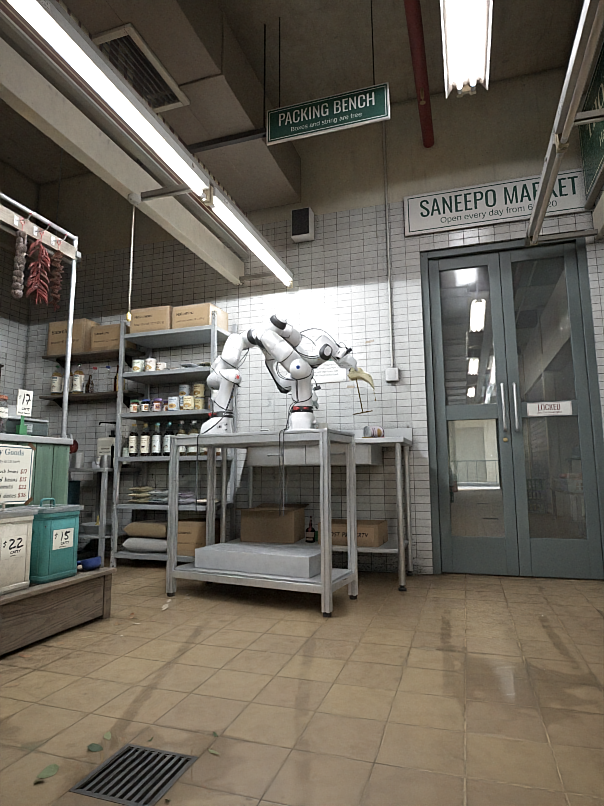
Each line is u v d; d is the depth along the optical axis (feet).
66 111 7.119
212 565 8.797
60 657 5.932
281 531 10.351
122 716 4.488
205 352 12.954
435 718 4.417
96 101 7.562
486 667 5.551
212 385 9.671
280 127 9.491
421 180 11.778
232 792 3.407
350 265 12.045
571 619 7.273
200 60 8.028
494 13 9.788
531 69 11.191
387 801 3.299
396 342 11.454
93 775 3.600
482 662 5.698
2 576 6.013
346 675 5.381
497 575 10.386
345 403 11.634
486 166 11.348
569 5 9.600
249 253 12.942
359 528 9.813
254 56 10.815
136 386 13.471
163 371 11.842
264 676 5.371
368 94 9.015
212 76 8.343
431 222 11.495
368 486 11.219
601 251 10.373
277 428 12.069
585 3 5.020
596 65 9.138
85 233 14.740
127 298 13.950
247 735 4.159
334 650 6.140
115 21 7.291
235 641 6.492
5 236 14.049
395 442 9.533
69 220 15.003
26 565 6.354
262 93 10.134
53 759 3.800
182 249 13.599
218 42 8.253
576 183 10.630
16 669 5.561
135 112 6.400
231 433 8.679
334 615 7.636
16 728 4.264
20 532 6.300
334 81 11.544
